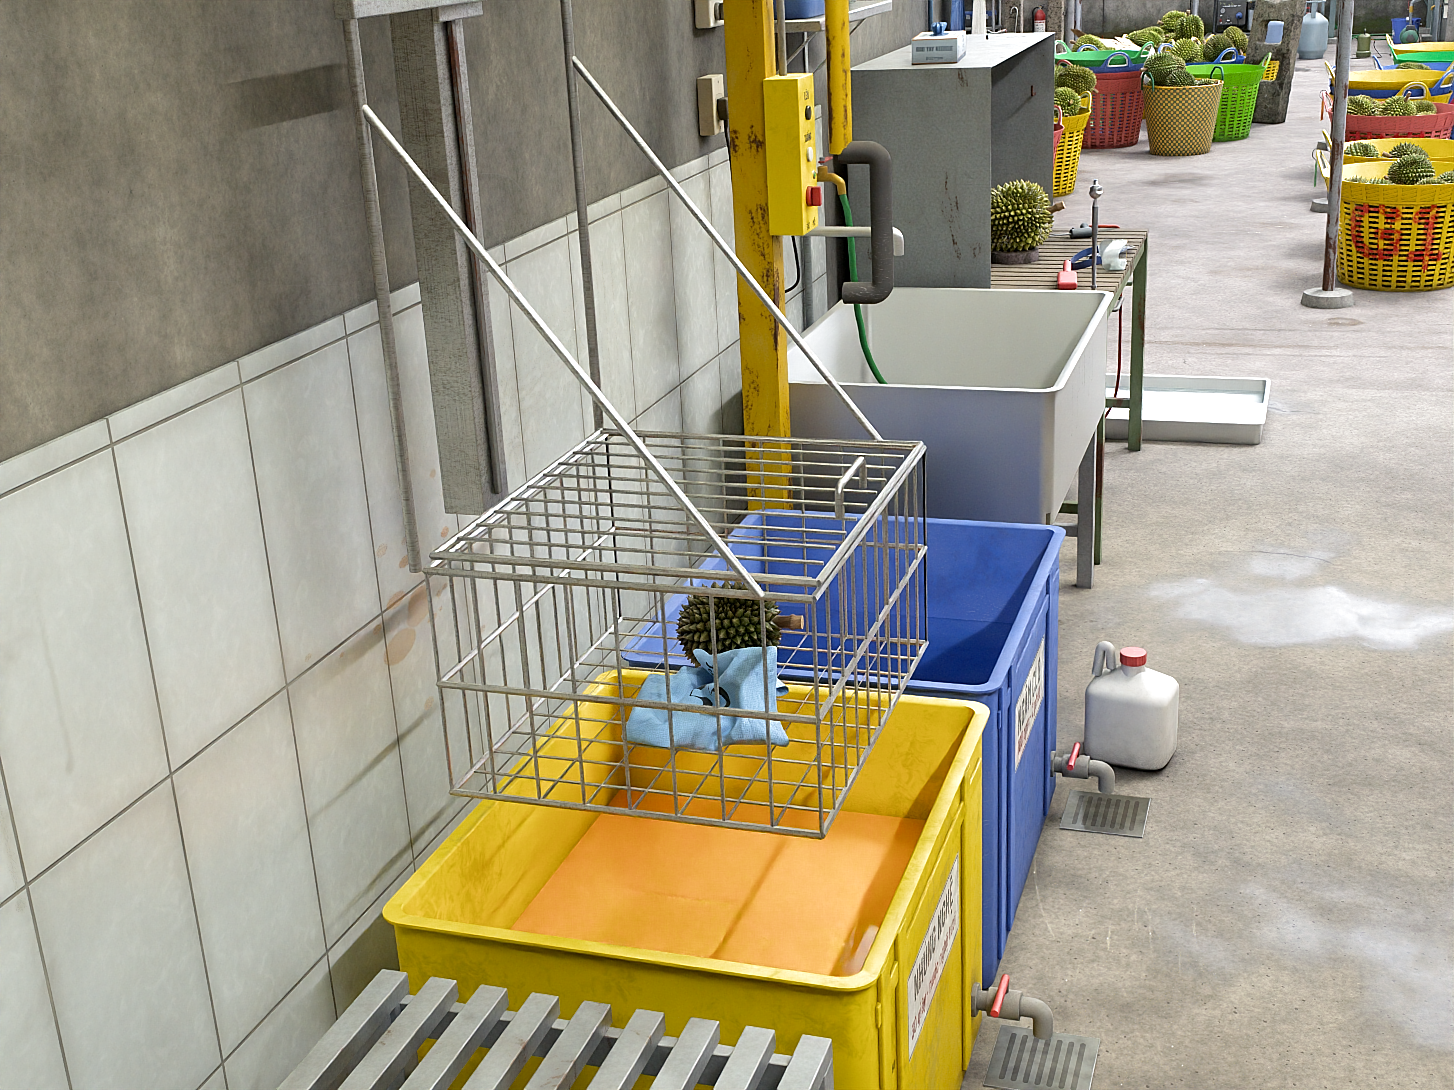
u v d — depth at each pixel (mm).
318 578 2302
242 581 2137
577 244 3038
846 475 2174
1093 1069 2718
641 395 3374
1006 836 2973
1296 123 13075
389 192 2429
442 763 2674
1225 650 4181
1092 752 3657
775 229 3440
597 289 3135
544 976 2146
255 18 2101
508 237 2793
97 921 1914
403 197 2466
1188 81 11617
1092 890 3210
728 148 3637
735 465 3957
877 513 2211
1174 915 3118
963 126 4464
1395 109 9528
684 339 3584
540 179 2894
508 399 2815
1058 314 4426
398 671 2524
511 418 2830
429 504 2582
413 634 2560
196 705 2063
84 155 1827
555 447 3003
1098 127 12256
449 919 2340
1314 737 3735
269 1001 2253
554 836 2661
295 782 2280
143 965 1997
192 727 2058
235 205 2086
